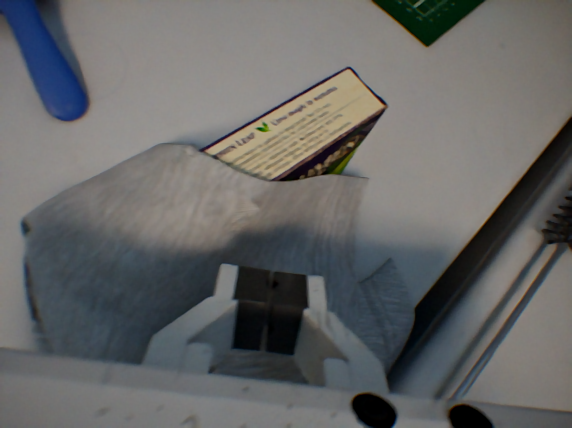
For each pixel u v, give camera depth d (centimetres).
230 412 7.1
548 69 31.7
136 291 16.5
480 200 26.0
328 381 8.9
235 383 7.7
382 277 22.7
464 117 28.3
